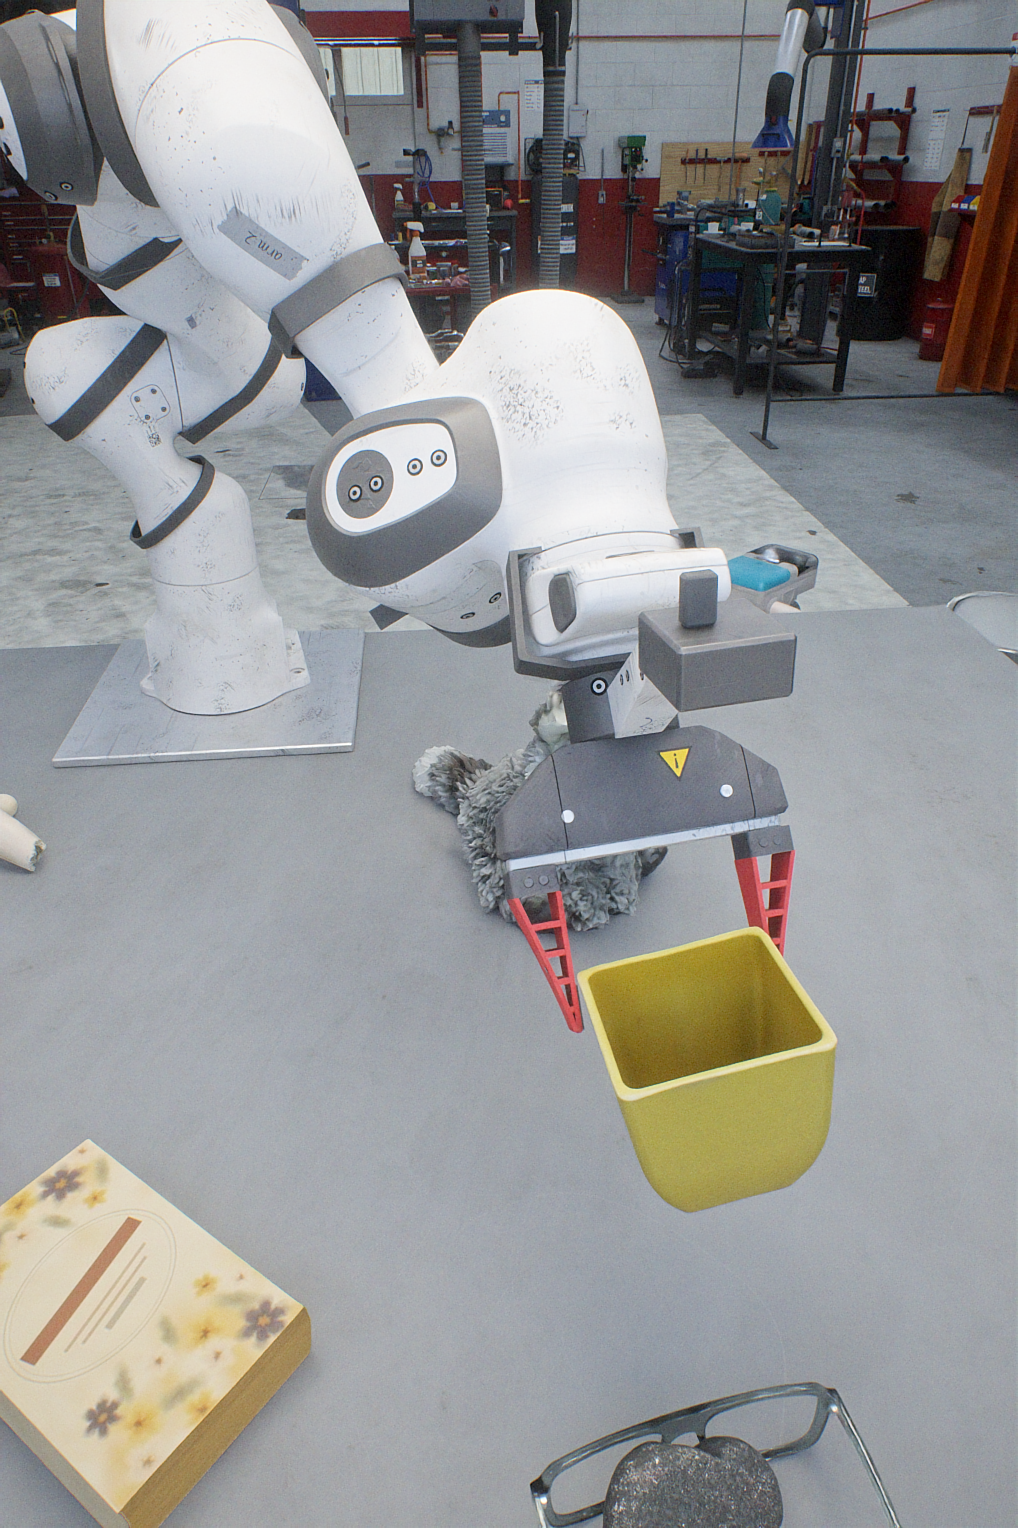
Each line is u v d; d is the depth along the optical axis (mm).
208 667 1076
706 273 8619
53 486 5110
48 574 4021
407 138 10697
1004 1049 689
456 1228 578
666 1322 531
